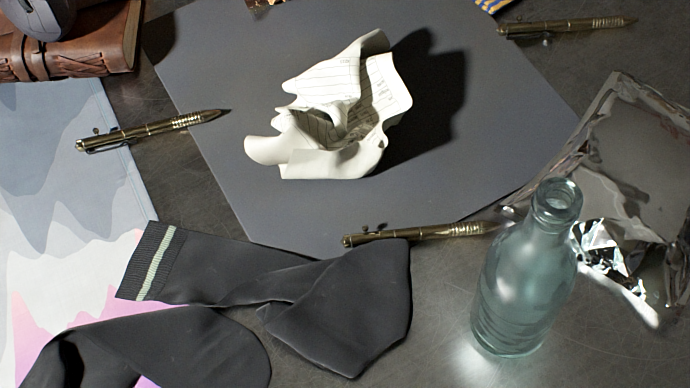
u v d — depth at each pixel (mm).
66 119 718
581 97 702
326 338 588
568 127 682
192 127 705
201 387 587
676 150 620
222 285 628
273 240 645
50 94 733
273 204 661
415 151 679
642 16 743
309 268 620
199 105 716
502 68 718
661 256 588
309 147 631
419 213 649
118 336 598
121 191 678
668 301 584
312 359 584
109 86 738
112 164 692
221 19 765
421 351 596
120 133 693
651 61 717
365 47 676
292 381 591
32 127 716
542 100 698
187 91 725
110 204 672
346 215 652
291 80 691
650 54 721
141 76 741
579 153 637
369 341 594
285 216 655
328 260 625
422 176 667
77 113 721
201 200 672
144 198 673
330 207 657
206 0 778
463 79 714
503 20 751
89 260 647
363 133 686
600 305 607
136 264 638
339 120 652
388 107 674
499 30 729
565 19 731
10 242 659
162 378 592
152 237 651
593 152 629
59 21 681
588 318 602
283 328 585
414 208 652
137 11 764
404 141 685
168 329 603
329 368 584
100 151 696
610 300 608
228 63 738
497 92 705
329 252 636
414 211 651
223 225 659
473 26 744
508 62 721
